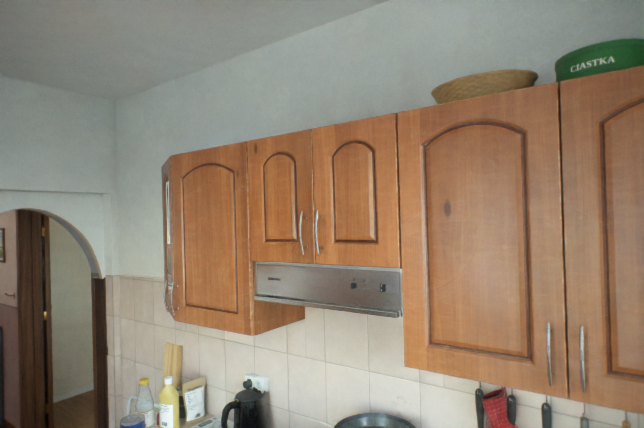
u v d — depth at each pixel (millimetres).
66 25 1663
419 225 1141
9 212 3771
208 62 2083
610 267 893
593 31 1171
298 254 1393
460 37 1387
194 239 1717
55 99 2399
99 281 2707
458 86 1146
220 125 2091
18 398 3694
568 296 936
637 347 866
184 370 2275
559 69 1047
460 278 1078
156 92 2412
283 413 1856
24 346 3632
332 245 1312
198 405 2084
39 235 3745
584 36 1183
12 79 2234
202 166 1688
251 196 1519
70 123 2461
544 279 964
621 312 881
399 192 1176
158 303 2412
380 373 1570
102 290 2699
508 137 1006
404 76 1506
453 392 1407
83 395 4570
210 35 1784
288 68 1826
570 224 932
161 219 2398
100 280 2699
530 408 1269
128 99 2588
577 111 922
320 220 1338
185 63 2088
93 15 1590
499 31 1315
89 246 2646
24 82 2278
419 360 1146
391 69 1536
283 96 1845
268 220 1472
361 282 1274
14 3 1492
